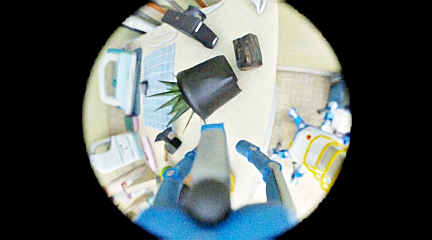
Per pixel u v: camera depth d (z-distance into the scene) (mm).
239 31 204
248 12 187
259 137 220
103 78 305
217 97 170
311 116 857
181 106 197
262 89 205
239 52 181
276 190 69
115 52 310
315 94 816
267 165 96
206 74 158
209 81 158
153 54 338
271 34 178
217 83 159
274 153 849
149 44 340
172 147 294
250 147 129
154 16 334
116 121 451
